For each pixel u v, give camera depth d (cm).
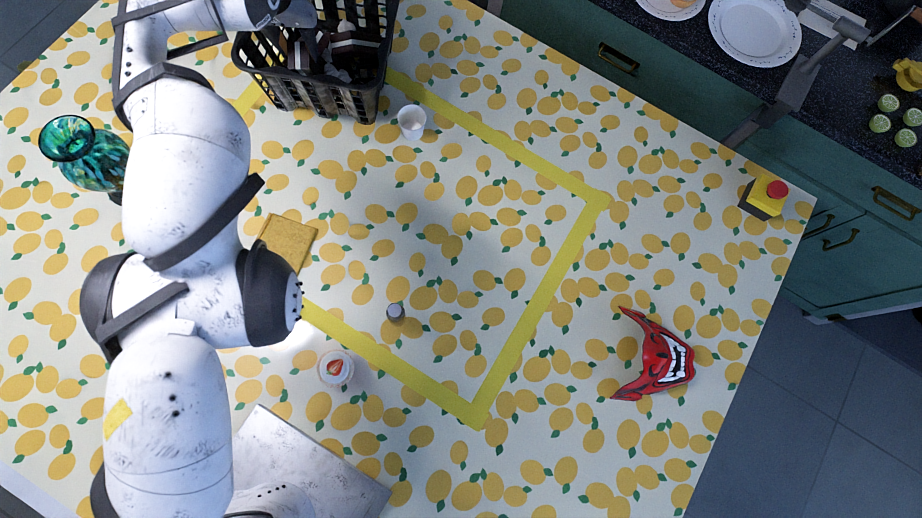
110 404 44.9
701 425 97.7
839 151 117.2
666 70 125.5
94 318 49.7
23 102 105.1
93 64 108.7
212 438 48.1
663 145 114.2
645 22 114.3
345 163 106.9
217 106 51.7
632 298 103.7
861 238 136.0
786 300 190.1
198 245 47.4
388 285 100.5
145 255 48.4
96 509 46.6
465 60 116.3
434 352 97.6
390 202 105.3
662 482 94.3
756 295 106.0
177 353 46.5
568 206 108.2
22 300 94.3
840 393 181.9
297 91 100.0
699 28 114.8
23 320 93.4
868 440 178.1
